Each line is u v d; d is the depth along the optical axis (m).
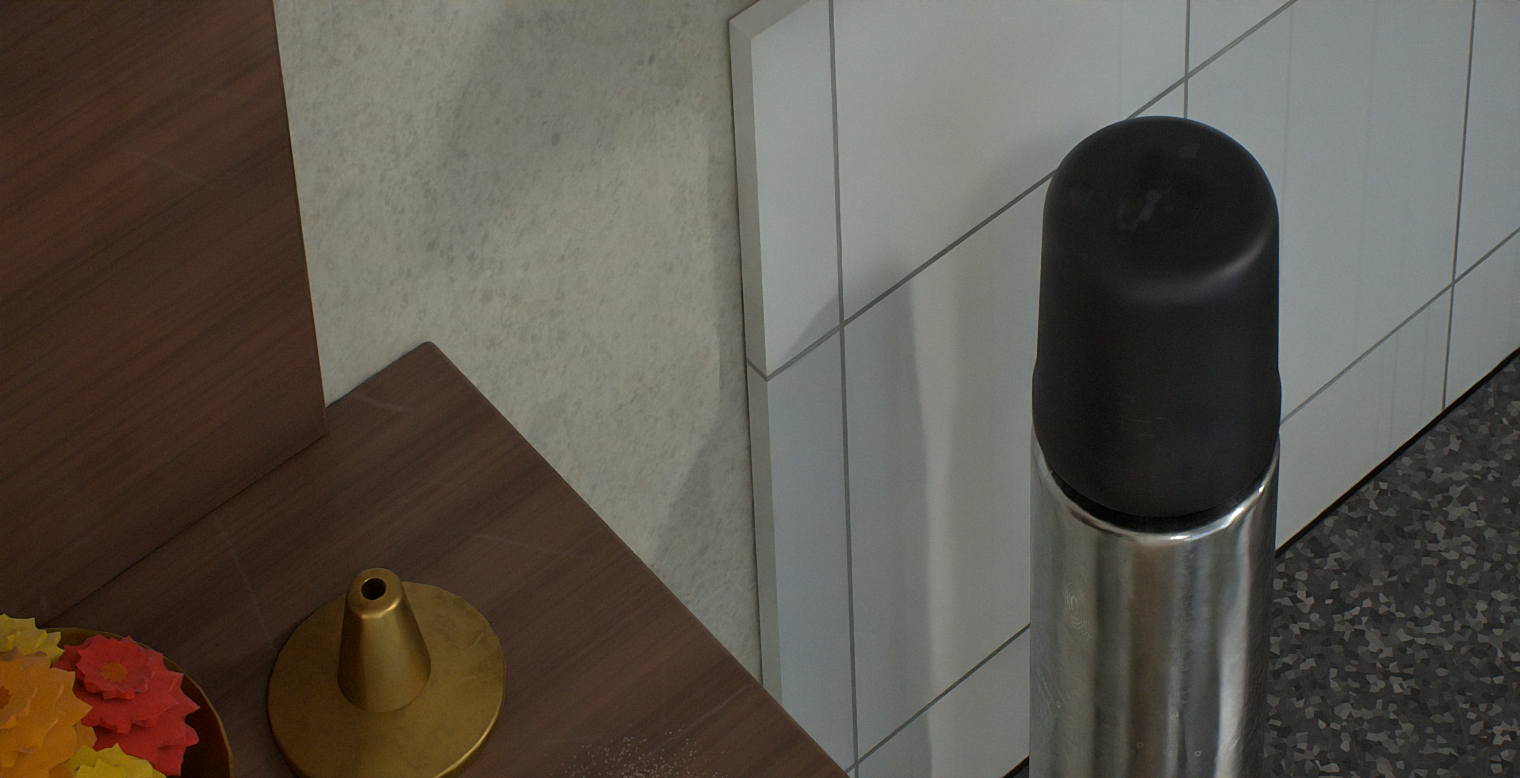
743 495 1.092
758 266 1.037
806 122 1.024
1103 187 1.002
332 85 0.911
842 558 1.118
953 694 1.191
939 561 1.155
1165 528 1.019
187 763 0.843
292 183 0.899
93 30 0.836
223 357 0.906
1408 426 1.326
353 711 0.867
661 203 1.014
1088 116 1.114
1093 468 1.014
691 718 0.871
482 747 0.866
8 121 0.829
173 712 0.823
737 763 0.860
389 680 0.863
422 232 0.954
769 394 1.062
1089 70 1.105
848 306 1.070
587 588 0.902
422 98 0.935
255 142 0.885
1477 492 1.309
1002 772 1.230
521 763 0.864
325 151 0.919
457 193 0.957
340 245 0.936
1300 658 1.260
